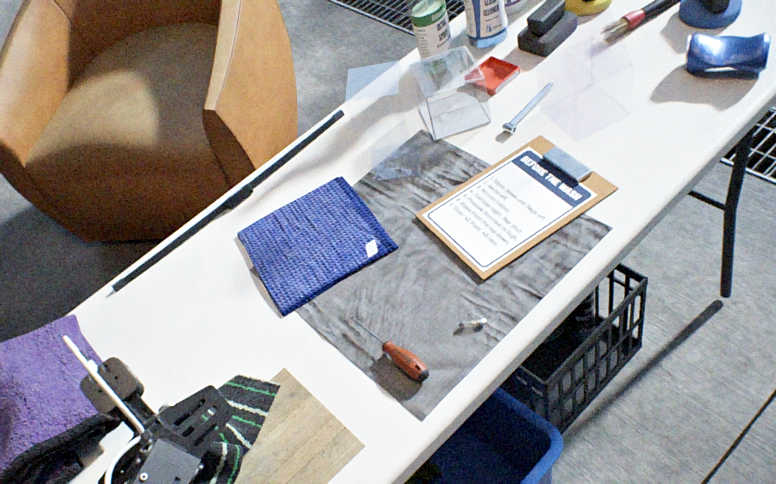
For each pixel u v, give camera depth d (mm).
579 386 1503
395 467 845
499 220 1041
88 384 708
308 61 2767
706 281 1747
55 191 2095
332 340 980
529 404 1640
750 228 1815
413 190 1130
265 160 1987
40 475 920
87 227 2231
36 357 1008
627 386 1620
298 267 1074
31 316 2216
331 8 2982
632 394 1605
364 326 983
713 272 1758
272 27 2060
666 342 1667
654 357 1650
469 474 1570
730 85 1116
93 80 2187
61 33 2205
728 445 1487
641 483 1478
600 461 1526
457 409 876
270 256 1102
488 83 1253
